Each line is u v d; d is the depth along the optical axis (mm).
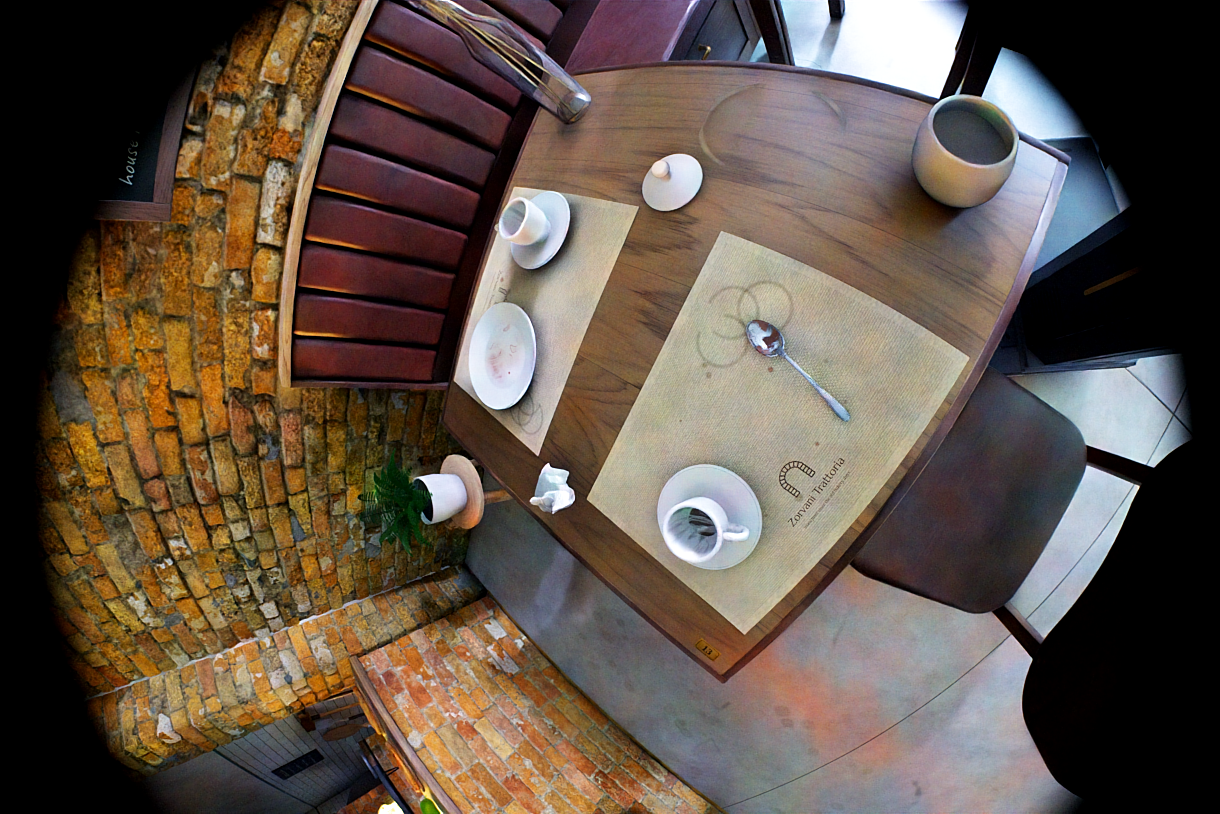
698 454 365
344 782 2517
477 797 1075
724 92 258
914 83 479
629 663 1486
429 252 835
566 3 522
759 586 347
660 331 366
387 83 469
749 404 325
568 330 438
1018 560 346
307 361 764
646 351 380
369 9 307
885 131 188
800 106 223
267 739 1355
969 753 654
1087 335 233
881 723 857
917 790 758
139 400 469
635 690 1497
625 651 1486
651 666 1413
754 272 296
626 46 539
